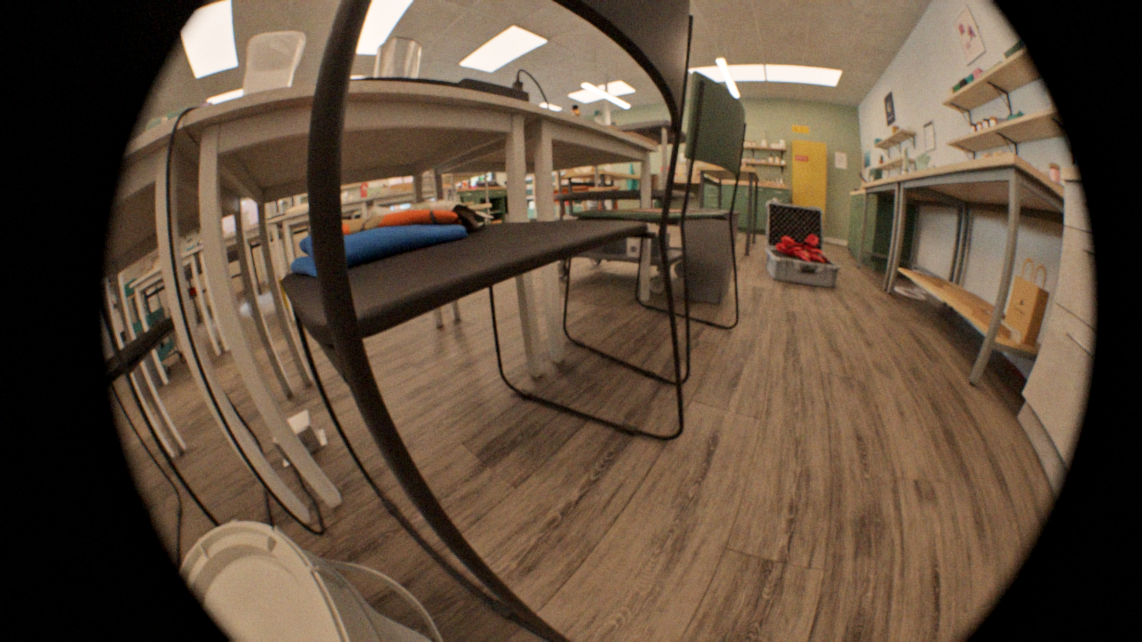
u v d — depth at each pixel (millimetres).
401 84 307
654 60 149
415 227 258
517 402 702
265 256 478
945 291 793
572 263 2266
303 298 110
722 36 2226
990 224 528
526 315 737
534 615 123
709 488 436
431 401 683
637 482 469
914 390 519
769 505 371
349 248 184
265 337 503
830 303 1282
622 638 196
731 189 4390
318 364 793
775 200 1991
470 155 837
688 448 539
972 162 330
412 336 1066
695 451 529
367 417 73
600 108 5525
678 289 1561
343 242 58
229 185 241
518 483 465
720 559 298
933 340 747
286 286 159
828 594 172
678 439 567
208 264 124
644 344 985
